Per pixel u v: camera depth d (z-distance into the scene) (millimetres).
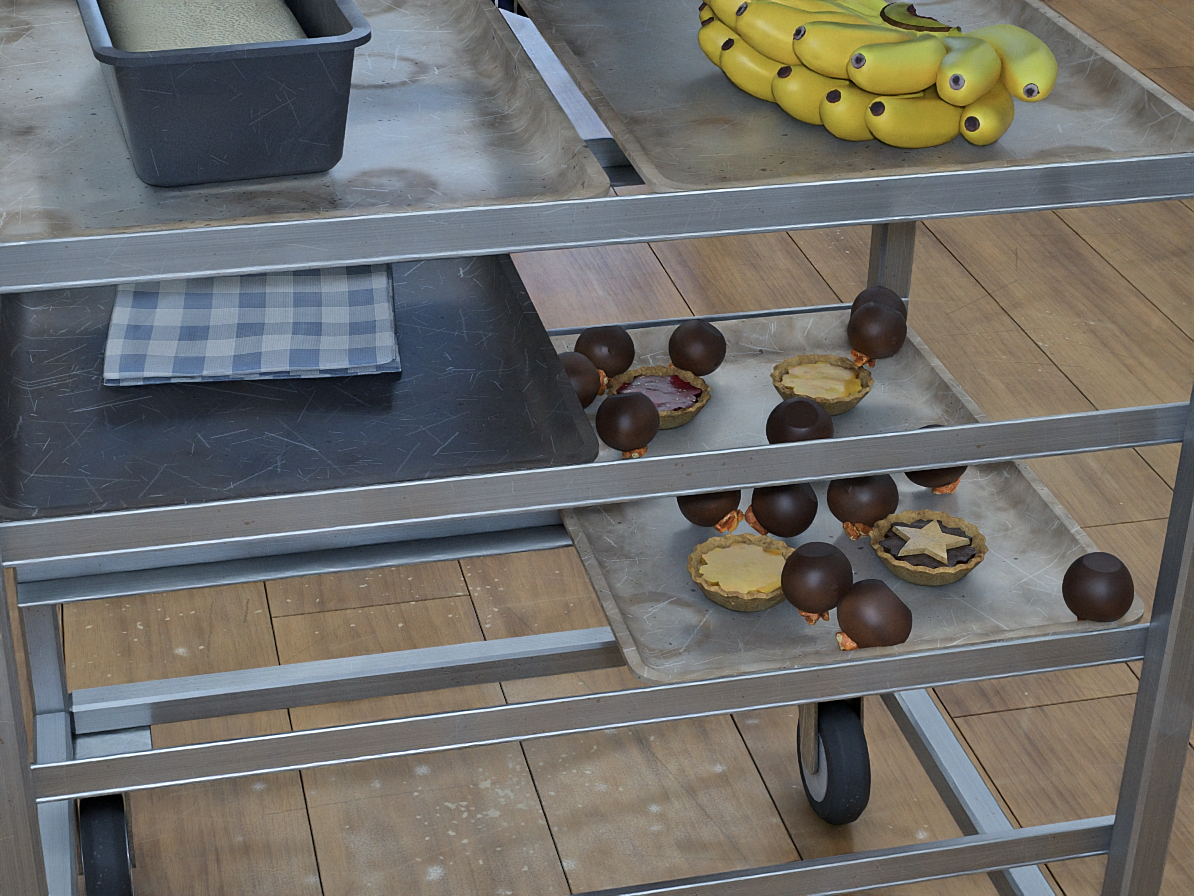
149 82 939
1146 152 999
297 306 1167
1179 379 2314
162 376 1092
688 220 947
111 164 1005
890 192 964
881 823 1644
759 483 1026
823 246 2609
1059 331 2413
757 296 2479
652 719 1082
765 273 2536
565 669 1573
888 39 1035
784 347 1451
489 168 1010
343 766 1693
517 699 1776
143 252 894
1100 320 2440
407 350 1139
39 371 1110
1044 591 1191
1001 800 1672
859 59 992
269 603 1896
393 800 1657
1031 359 2349
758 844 1620
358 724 1041
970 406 1348
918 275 2539
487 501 994
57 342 1139
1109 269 2565
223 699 1514
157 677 1794
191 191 978
